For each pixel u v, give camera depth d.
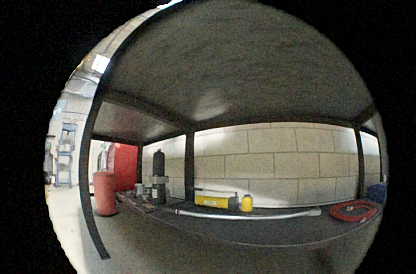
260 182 0.841
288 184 0.746
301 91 0.391
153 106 0.598
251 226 0.464
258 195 0.843
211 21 0.094
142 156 1.433
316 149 0.640
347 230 0.150
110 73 0.179
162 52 0.212
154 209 0.666
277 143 0.787
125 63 0.181
